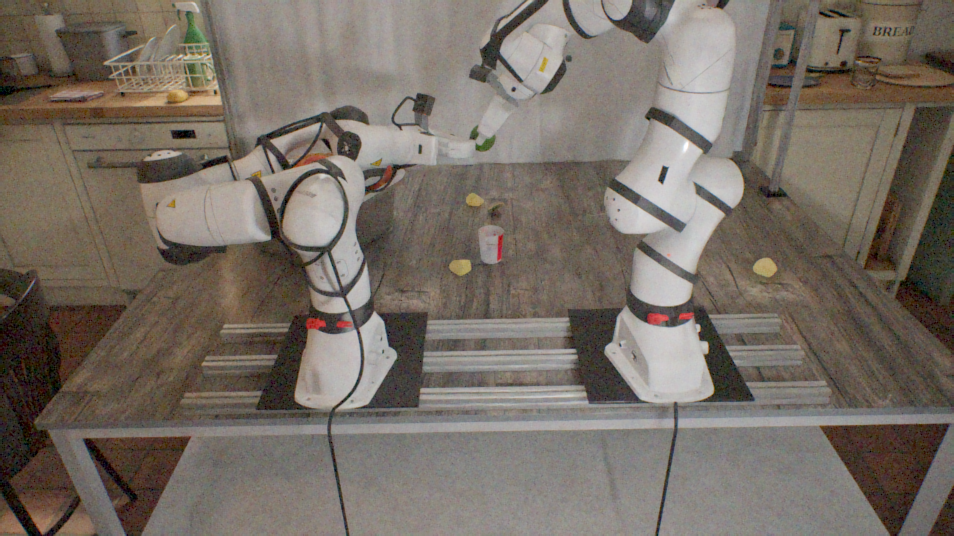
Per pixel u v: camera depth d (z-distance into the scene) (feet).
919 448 6.546
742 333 4.477
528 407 3.878
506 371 4.198
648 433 5.821
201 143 7.794
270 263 5.522
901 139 7.546
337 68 6.866
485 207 6.367
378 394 3.865
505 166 7.290
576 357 4.145
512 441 5.784
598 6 3.549
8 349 4.384
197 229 3.573
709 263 5.310
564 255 5.494
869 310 4.670
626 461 5.546
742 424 3.929
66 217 8.448
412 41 6.725
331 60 6.811
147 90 7.805
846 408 3.816
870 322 4.544
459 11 6.562
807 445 5.643
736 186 3.561
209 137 7.738
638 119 7.124
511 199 6.513
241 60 6.828
